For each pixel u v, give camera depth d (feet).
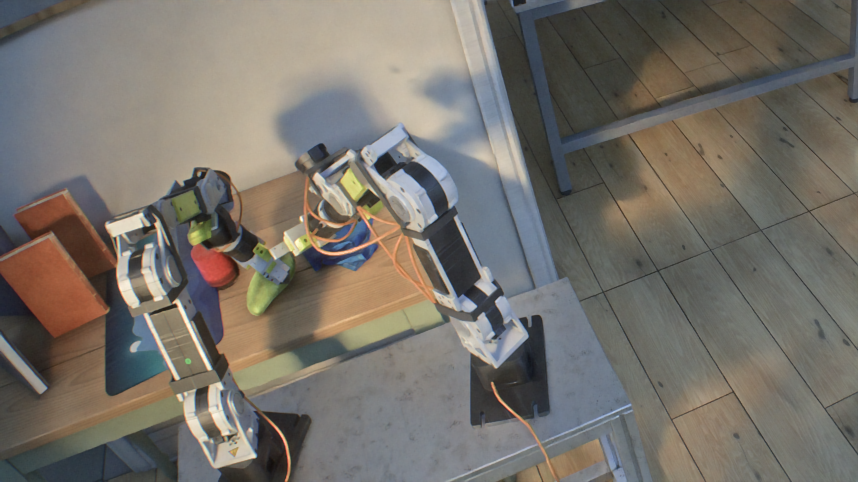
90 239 4.413
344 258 4.598
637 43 11.802
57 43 4.005
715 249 8.249
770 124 9.971
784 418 6.593
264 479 3.386
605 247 8.342
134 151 4.689
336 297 4.383
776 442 6.410
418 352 4.133
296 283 4.484
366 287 4.443
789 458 6.284
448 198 3.270
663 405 6.758
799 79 9.601
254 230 4.895
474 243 6.703
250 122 5.066
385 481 3.499
